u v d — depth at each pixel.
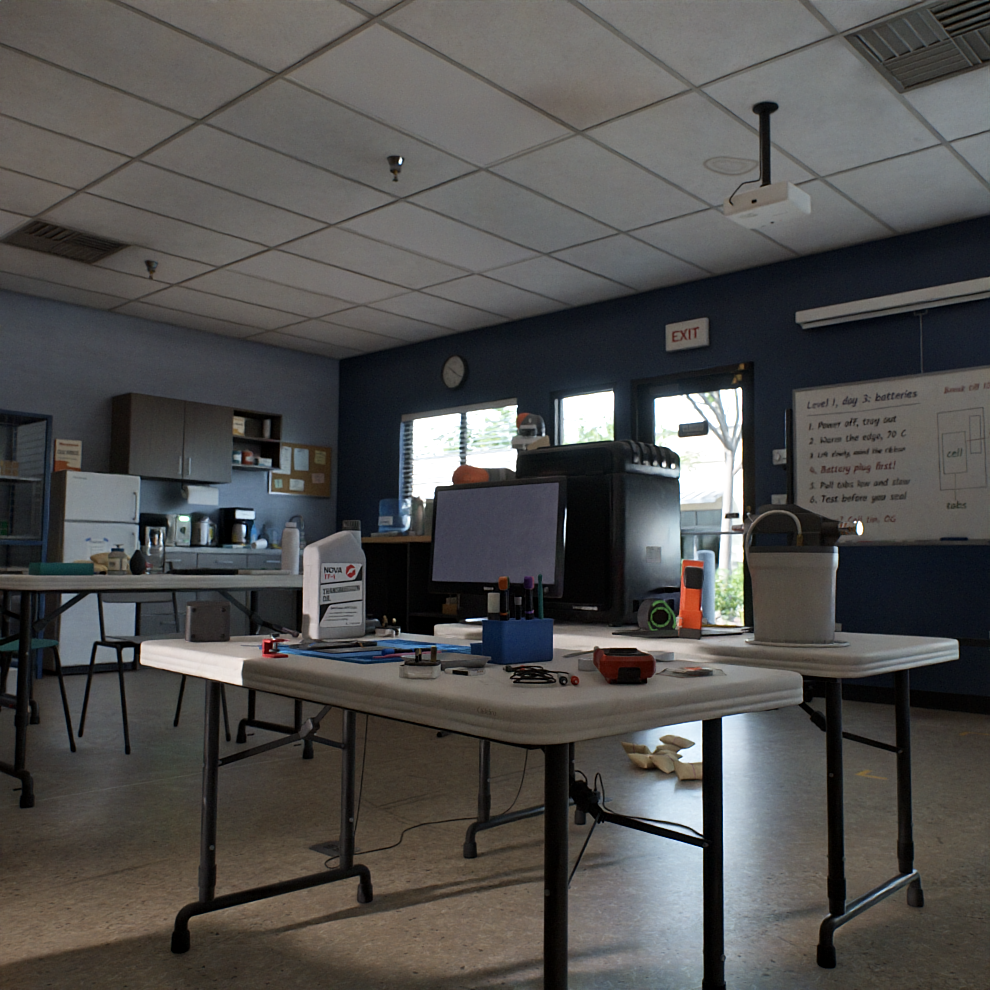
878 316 5.752
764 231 5.678
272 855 2.573
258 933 2.028
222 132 4.439
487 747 2.624
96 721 4.729
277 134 4.455
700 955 1.933
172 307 7.475
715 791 1.453
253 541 8.258
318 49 3.718
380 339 8.471
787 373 6.126
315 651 1.756
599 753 4.027
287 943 1.976
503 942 1.991
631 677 1.318
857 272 5.856
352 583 2.129
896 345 5.669
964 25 3.532
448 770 3.665
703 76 3.896
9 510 6.342
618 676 1.318
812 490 5.469
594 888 2.331
